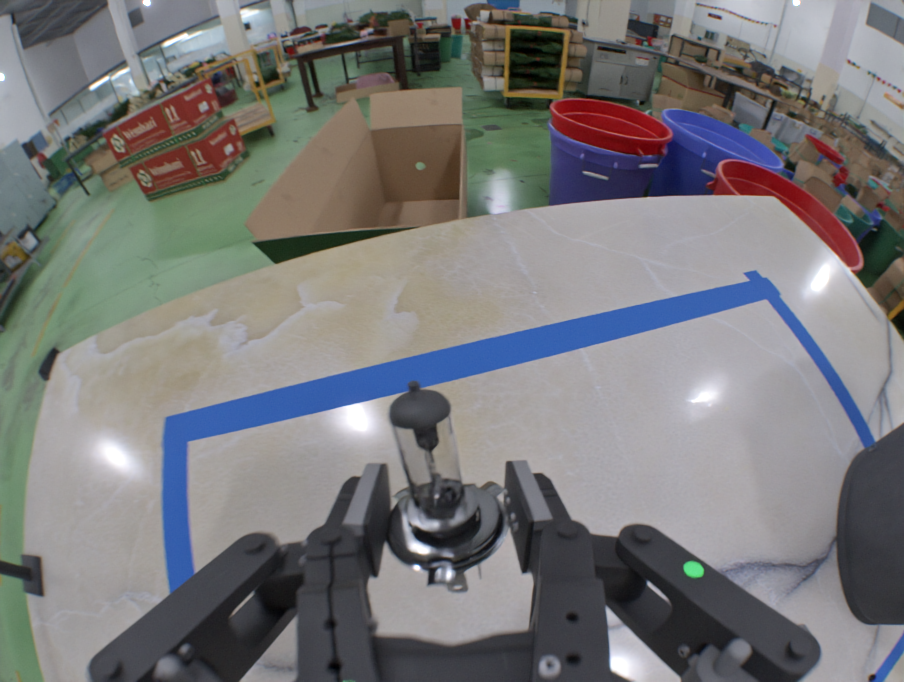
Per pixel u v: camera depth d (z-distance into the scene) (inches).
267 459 11.47
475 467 11.38
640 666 7.31
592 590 2.11
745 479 10.48
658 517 10.10
